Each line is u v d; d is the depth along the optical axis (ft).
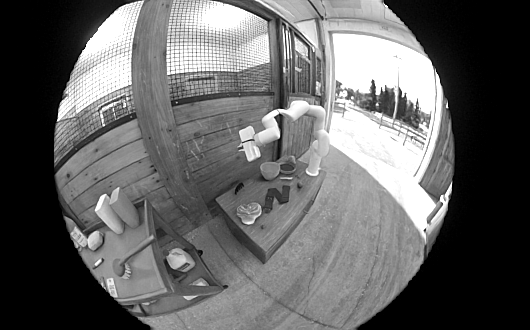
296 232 3.172
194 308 0.878
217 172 3.404
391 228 1.846
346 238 2.496
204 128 2.662
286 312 0.935
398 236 1.330
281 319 0.749
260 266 2.291
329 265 1.909
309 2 2.234
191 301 0.893
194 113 2.346
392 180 4.039
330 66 6.184
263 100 3.712
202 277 1.556
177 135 2.181
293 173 3.223
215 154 3.151
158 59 1.232
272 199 2.401
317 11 2.918
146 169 1.879
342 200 3.979
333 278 1.492
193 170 2.805
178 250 1.633
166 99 1.736
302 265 2.150
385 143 9.590
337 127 14.965
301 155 7.338
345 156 7.250
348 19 2.434
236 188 2.562
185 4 2.065
